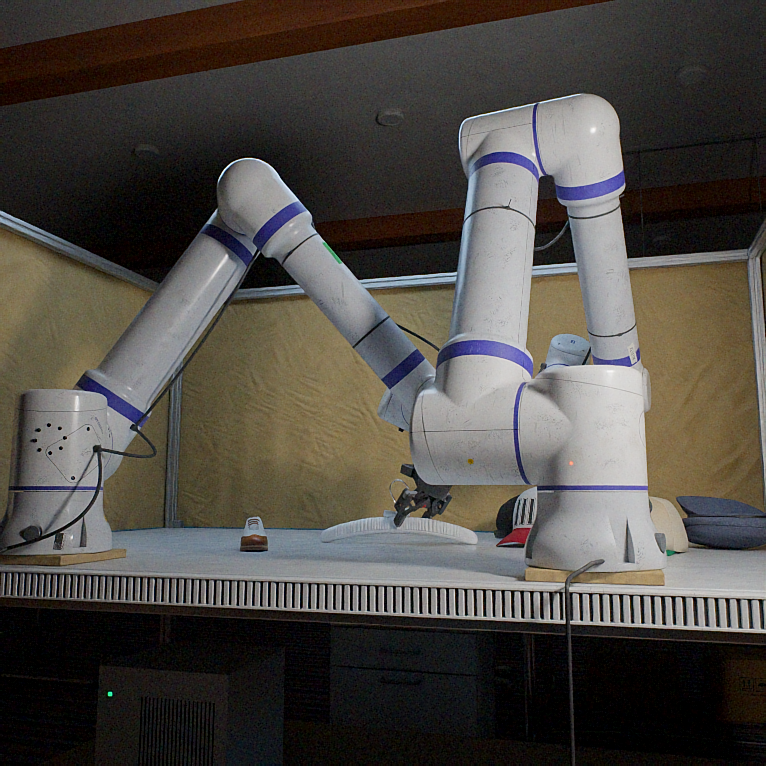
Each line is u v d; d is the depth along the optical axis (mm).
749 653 3330
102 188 4818
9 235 2004
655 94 3673
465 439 1151
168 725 1709
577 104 1385
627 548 1051
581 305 2375
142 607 1216
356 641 2695
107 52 3117
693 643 4814
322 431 2550
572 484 1075
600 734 3003
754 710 3165
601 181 1420
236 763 1706
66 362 2194
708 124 3972
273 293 2638
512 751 2110
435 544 1814
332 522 2499
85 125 3990
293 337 2633
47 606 1264
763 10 3032
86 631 5207
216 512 2618
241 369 2669
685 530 1601
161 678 1730
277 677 1928
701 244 5894
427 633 2629
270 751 1873
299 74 3500
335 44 2986
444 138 4132
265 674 1863
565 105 1396
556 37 3214
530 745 2160
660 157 4364
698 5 3002
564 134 1390
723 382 2228
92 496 1373
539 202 4980
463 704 2562
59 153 4320
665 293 2309
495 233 1325
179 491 2672
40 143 4196
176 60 3098
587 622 990
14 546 1272
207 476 2649
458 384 1191
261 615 1158
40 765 1998
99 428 1400
